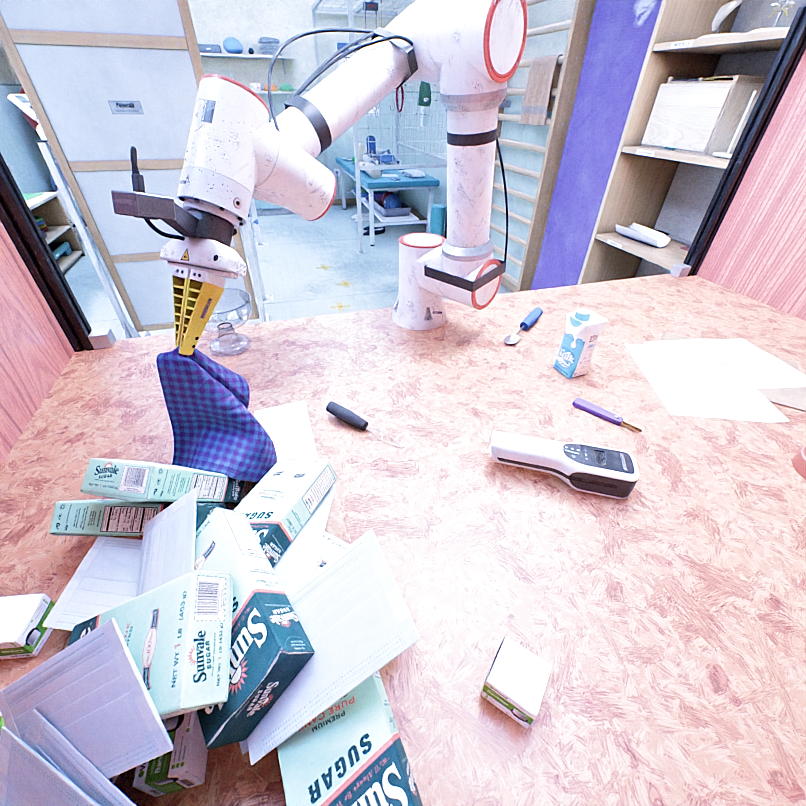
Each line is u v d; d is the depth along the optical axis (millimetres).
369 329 1043
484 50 594
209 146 445
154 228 455
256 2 4285
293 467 561
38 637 434
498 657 402
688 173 1729
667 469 665
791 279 1135
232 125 448
